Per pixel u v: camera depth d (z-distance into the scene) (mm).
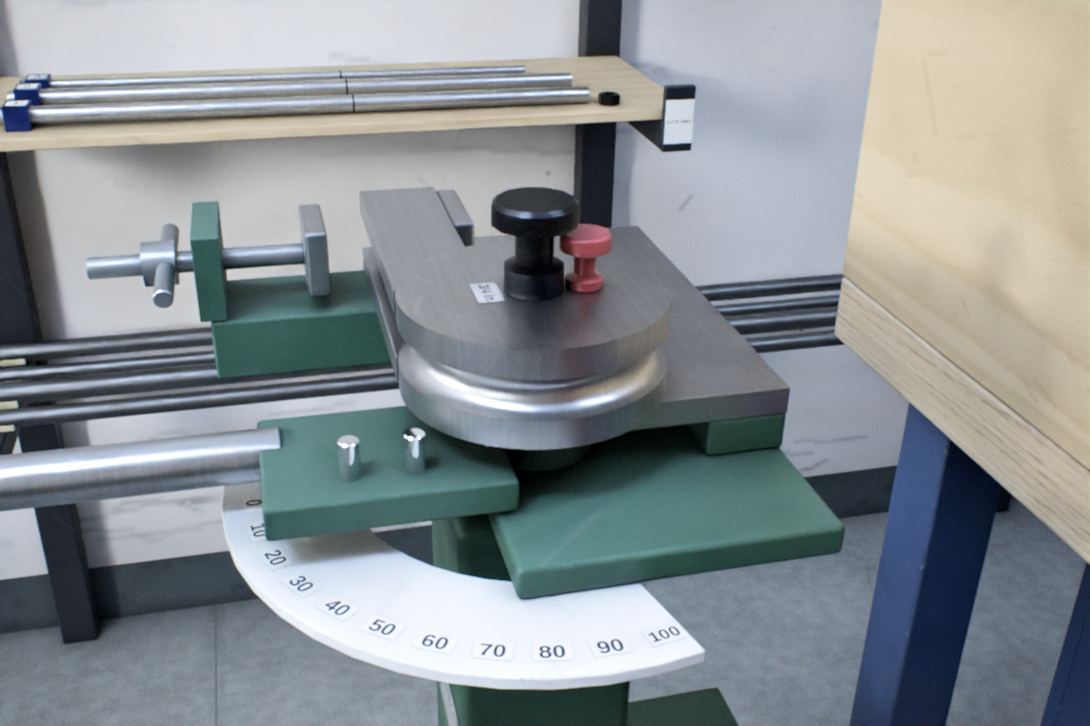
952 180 626
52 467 500
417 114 1255
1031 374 576
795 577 1935
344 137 1561
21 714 1619
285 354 620
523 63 1497
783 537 500
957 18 608
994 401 608
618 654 451
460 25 1533
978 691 1696
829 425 1993
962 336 631
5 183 1432
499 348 472
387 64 1476
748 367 567
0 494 494
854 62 1699
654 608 477
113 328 1600
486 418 489
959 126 615
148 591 1801
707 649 1768
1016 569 1966
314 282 611
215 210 620
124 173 1510
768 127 1711
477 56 1557
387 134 1574
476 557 531
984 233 603
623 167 1682
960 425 641
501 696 574
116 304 1586
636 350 491
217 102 1209
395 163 1595
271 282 652
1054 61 538
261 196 1569
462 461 514
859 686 873
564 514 509
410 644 454
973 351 622
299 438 529
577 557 481
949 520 757
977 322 616
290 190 1575
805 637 1798
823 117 1726
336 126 1212
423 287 527
